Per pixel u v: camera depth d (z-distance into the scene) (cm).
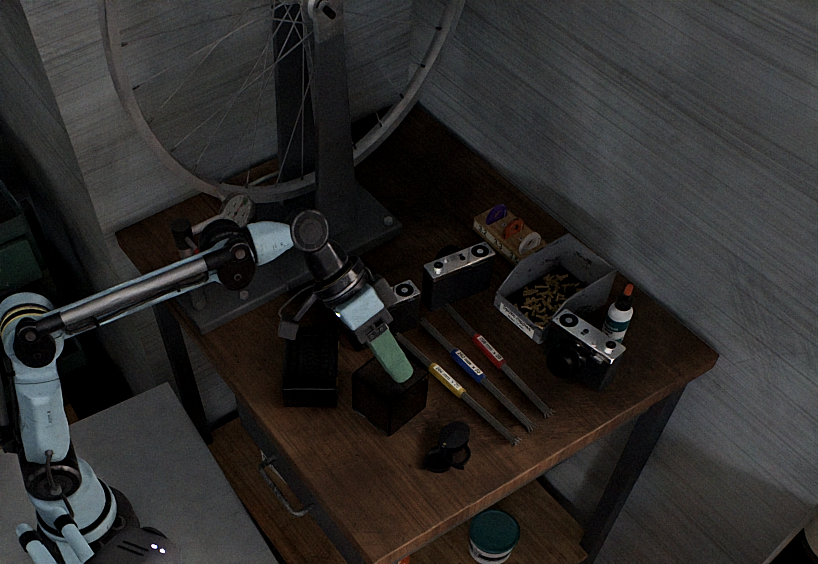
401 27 145.4
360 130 151.1
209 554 132.0
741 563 143.4
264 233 94.6
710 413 131.3
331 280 99.0
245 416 131.4
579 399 118.8
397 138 149.4
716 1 98.4
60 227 180.3
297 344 121.2
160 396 148.4
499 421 117.8
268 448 129.1
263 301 130.8
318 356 119.8
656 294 128.2
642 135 115.1
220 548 132.5
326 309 130.2
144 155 136.4
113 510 126.2
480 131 144.4
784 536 131.1
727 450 132.3
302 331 122.5
